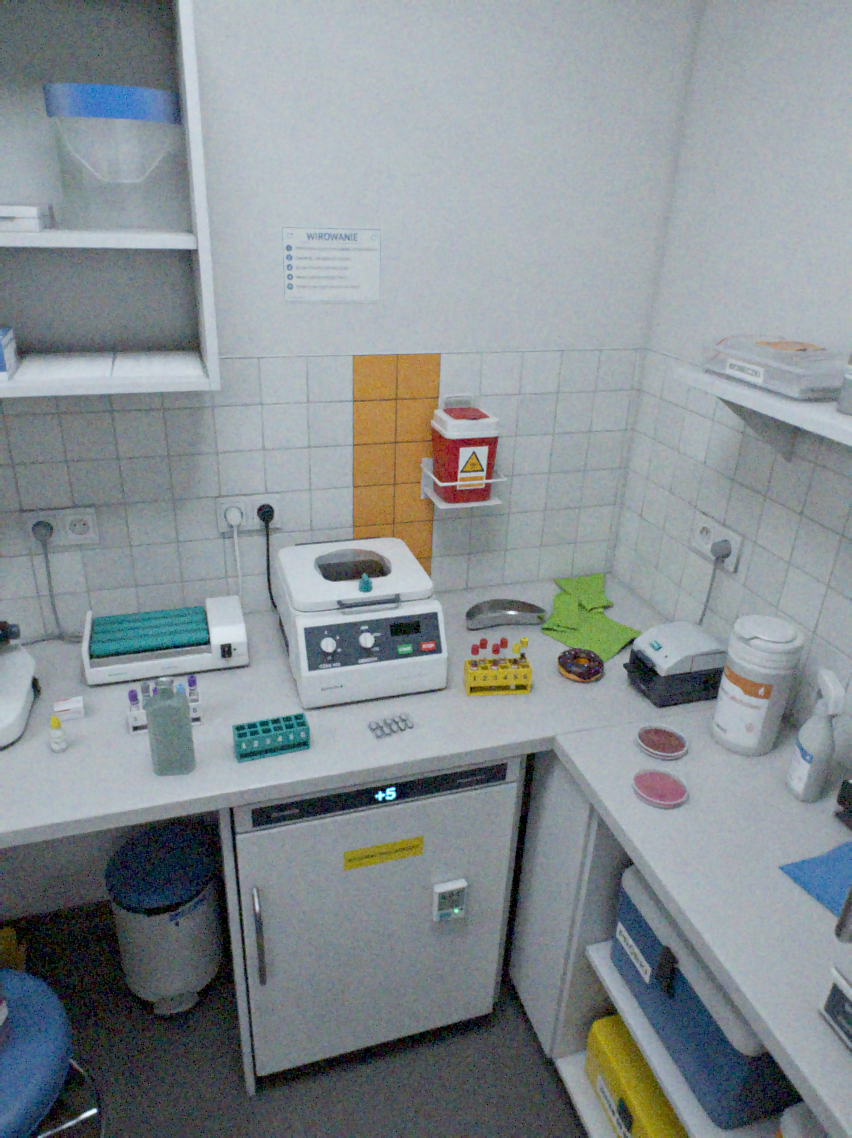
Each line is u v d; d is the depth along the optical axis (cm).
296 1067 177.4
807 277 140.8
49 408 155.3
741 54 150.8
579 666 164.2
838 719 143.1
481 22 149.8
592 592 200.0
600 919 155.0
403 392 175.5
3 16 127.6
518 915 182.2
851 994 92.8
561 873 157.1
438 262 166.5
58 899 207.3
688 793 135.4
